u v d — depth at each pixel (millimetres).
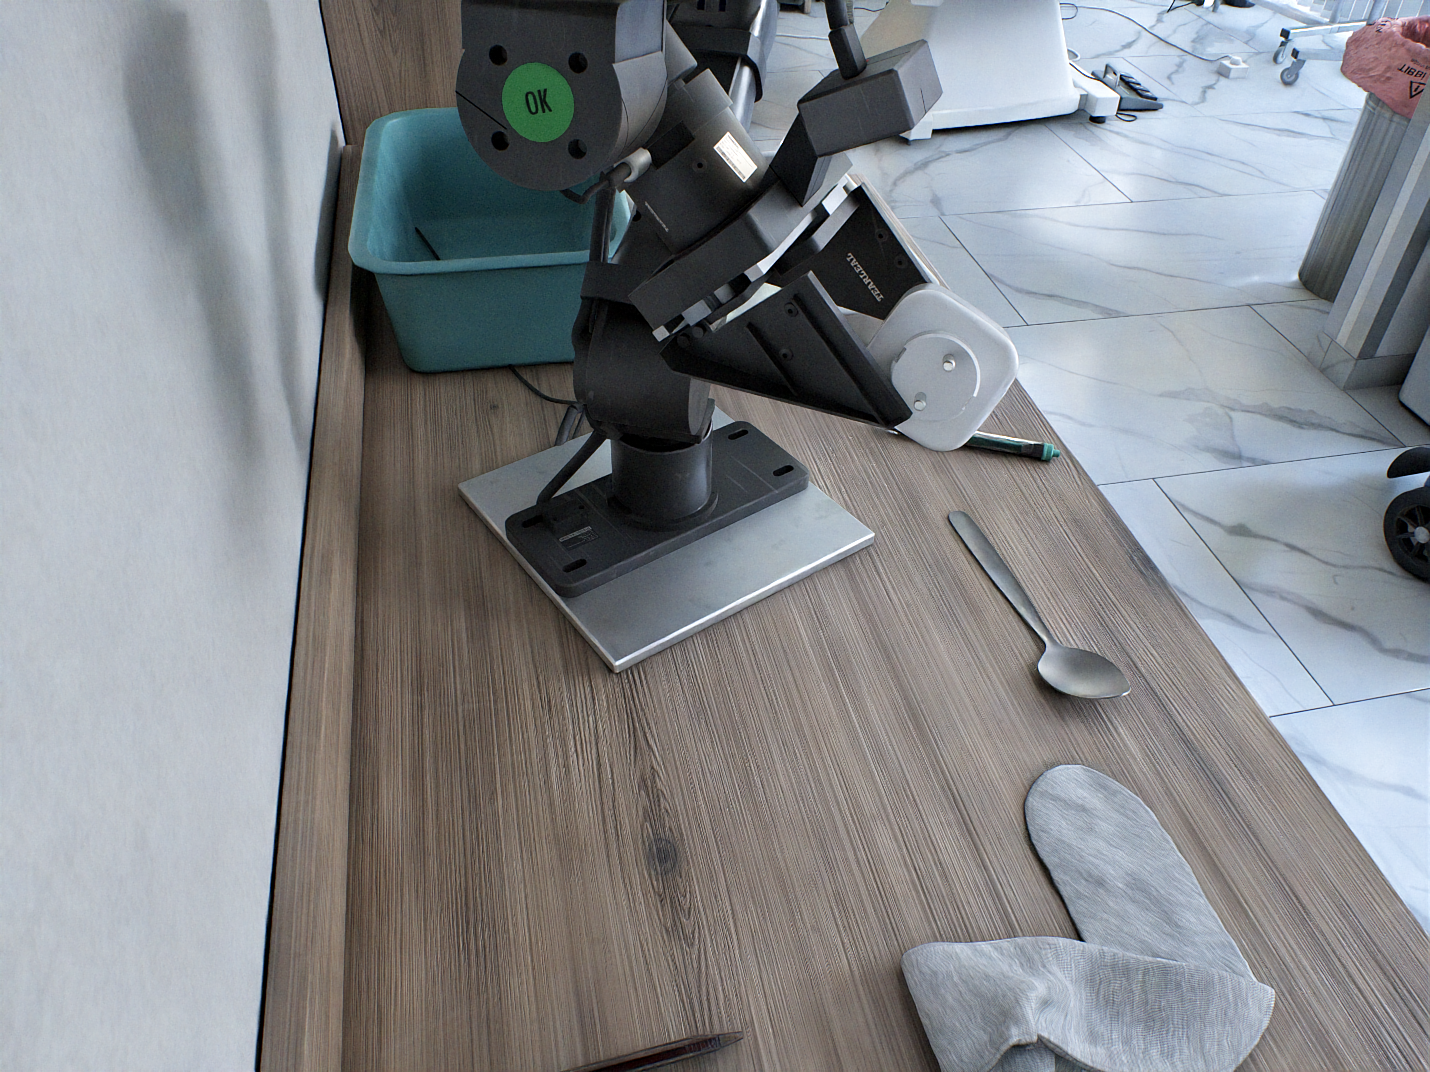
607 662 613
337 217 891
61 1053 245
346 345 747
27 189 286
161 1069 303
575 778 559
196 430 421
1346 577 2021
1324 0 4610
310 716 508
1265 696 1800
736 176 457
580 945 491
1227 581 2005
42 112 302
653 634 622
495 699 596
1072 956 479
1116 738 586
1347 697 1802
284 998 408
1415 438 2359
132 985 291
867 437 784
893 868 525
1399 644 1895
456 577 667
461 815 541
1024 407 817
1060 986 458
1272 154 3524
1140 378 2507
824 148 426
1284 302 2792
